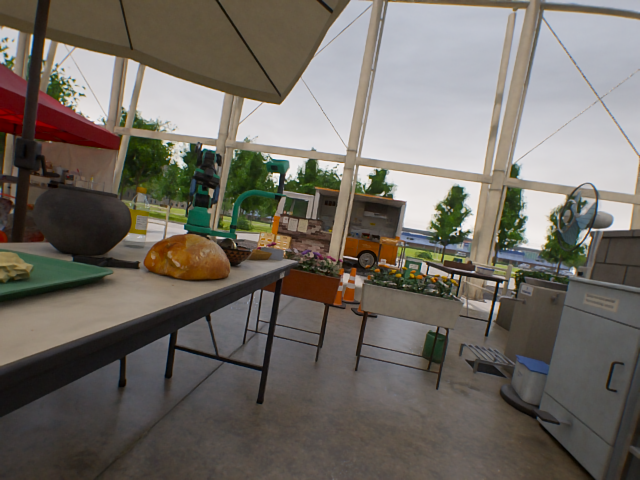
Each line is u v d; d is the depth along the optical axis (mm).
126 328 393
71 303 426
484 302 6216
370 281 2063
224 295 689
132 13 2513
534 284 2294
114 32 2687
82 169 7160
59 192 703
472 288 6357
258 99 3275
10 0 2401
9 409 282
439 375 1878
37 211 691
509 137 6096
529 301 2288
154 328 482
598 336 1362
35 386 304
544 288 2216
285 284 2043
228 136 7157
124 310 436
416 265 7101
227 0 2303
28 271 468
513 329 2435
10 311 365
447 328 1911
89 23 2598
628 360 1199
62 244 720
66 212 687
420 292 1984
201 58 2877
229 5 2348
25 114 1484
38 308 389
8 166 8177
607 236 2252
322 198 9694
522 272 4029
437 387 1877
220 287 682
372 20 6445
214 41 2704
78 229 703
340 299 3710
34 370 281
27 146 1491
